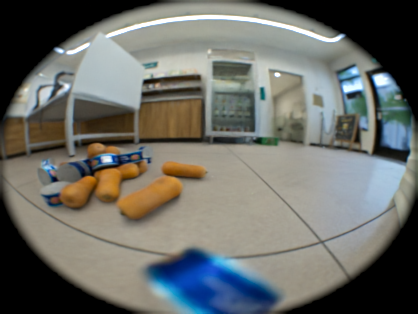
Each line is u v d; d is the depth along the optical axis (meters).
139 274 0.067
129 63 1.047
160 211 0.198
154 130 1.904
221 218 0.185
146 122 1.865
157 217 0.180
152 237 0.132
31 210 0.092
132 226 0.149
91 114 1.462
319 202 0.205
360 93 1.212
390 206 0.101
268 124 2.220
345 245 0.076
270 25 0.834
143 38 1.262
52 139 1.534
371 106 1.062
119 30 0.694
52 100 0.516
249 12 0.554
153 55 1.768
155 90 1.892
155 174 0.403
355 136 1.549
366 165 0.517
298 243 0.110
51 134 1.484
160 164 0.542
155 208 0.189
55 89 0.545
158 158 0.679
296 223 0.154
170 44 1.663
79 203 0.154
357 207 0.151
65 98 0.557
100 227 0.129
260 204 0.225
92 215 0.153
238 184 0.330
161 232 0.145
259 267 0.083
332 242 0.092
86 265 0.054
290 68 1.792
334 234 0.106
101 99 0.914
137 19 0.587
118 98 1.148
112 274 0.056
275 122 5.570
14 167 0.290
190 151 0.967
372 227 0.081
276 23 0.654
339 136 1.779
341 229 0.110
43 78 0.550
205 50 1.743
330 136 2.228
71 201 0.144
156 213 0.191
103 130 1.904
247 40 1.499
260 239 0.131
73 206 0.146
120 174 0.285
